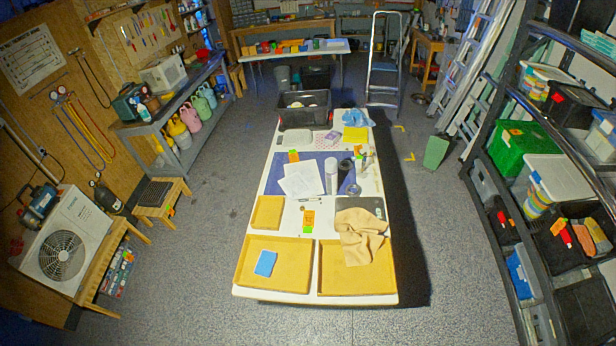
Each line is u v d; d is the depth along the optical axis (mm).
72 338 1206
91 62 1590
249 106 3566
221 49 5207
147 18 2202
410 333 1271
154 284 1633
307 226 1126
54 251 1072
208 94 3118
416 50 4633
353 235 988
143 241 1872
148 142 2519
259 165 2558
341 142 1559
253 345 1311
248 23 4554
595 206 909
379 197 1180
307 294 887
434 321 1296
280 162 1468
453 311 1315
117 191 2031
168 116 2115
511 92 1284
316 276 945
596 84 894
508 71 1285
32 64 1012
